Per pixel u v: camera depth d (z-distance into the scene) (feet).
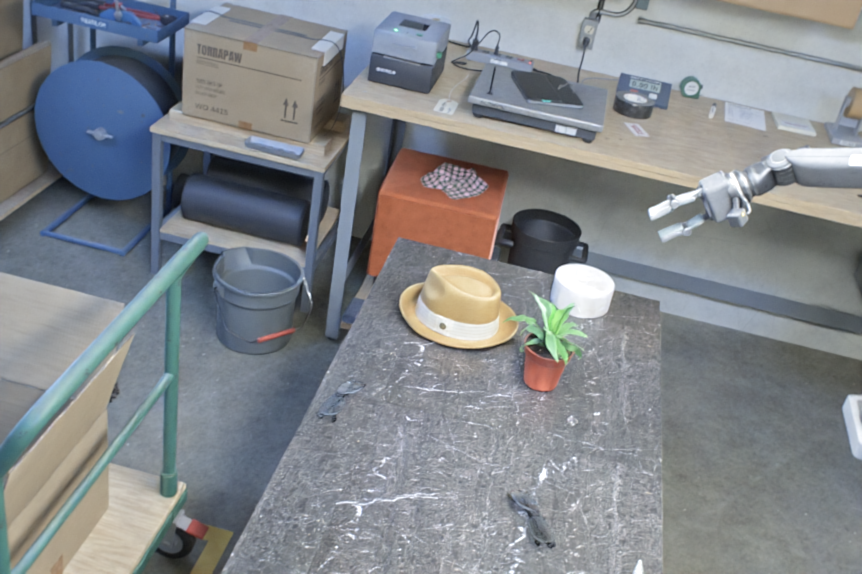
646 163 9.293
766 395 11.686
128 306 5.519
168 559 8.060
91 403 6.402
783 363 12.386
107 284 11.354
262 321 10.417
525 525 5.704
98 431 6.935
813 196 9.288
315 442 6.017
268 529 5.342
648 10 11.175
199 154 13.205
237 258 10.937
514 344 7.339
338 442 6.053
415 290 7.695
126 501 7.582
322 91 10.716
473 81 10.503
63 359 6.970
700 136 10.214
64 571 6.918
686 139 10.061
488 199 10.789
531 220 12.025
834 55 11.023
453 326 7.224
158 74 11.942
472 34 11.335
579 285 7.832
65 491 6.621
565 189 12.432
